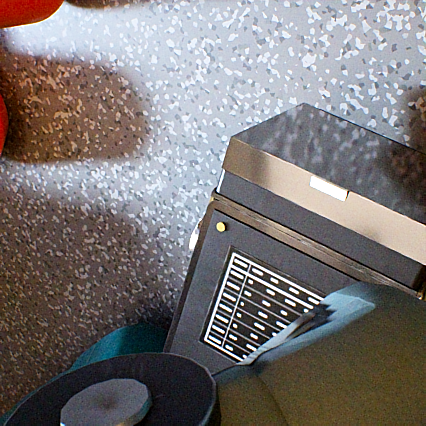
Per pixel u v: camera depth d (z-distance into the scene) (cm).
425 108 31.7
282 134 28.2
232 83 36.3
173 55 37.5
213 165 38.9
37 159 45.9
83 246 46.7
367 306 5.4
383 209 25.0
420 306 5.4
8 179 48.1
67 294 49.4
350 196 25.4
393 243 25.2
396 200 25.7
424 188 27.3
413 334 5.2
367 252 25.6
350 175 26.5
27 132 45.4
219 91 36.9
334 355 5.0
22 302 52.4
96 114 41.9
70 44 40.9
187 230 41.6
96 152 43.0
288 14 33.4
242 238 27.5
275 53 34.5
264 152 26.3
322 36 32.9
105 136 42.1
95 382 5.2
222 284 28.4
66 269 48.5
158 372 5.1
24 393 56.8
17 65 43.7
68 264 48.2
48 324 51.8
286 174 26.2
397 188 26.6
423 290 25.5
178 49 37.2
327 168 26.5
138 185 42.2
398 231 25.0
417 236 24.7
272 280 27.4
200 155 39.1
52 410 5.0
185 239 41.9
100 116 41.8
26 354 54.6
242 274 27.9
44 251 49.0
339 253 26.1
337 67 33.1
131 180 42.4
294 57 34.0
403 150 30.2
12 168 47.5
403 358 5.1
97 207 44.7
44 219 47.7
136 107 40.1
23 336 54.0
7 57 43.9
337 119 31.4
